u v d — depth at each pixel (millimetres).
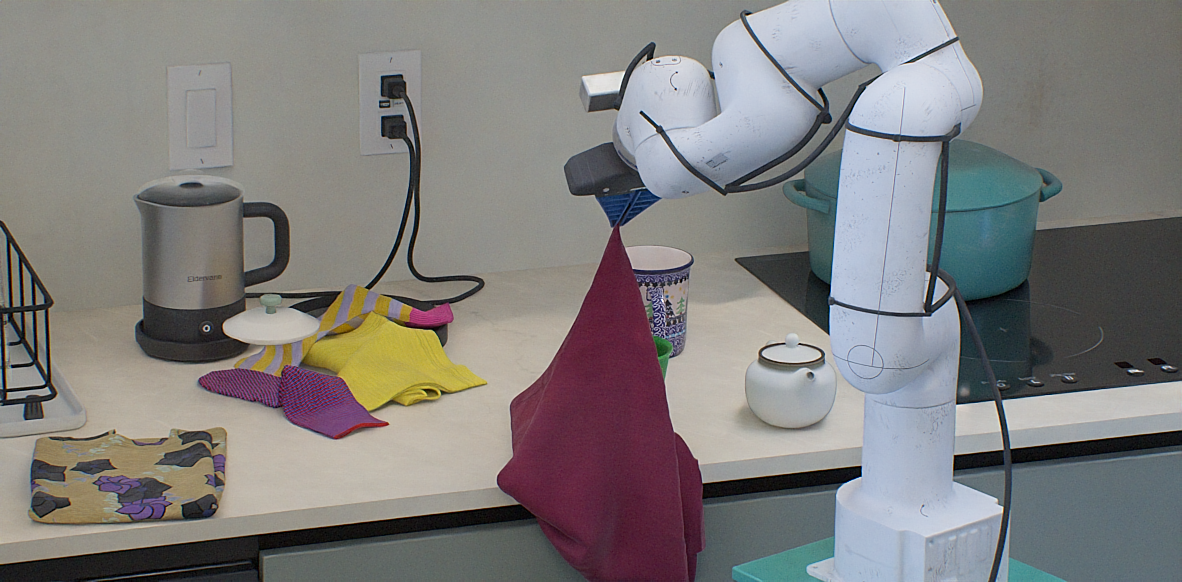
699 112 3052
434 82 3817
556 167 3894
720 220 3980
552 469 3259
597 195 3202
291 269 3828
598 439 3270
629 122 3081
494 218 3888
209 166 3756
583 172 3168
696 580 3385
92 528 3163
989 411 3485
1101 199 4134
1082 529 3511
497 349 3651
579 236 3929
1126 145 4123
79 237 3739
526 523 3314
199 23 3711
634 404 3291
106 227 3745
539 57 3849
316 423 3417
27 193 3706
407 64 3795
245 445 3370
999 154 3873
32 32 3656
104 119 3709
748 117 2993
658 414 3294
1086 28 4059
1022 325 3733
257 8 3727
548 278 3886
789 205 4003
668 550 3312
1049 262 3949
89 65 3686
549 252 3923
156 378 3553
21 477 3283
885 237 2898
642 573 3309
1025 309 3785
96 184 3727
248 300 3799
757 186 3018
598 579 3294
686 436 3406
